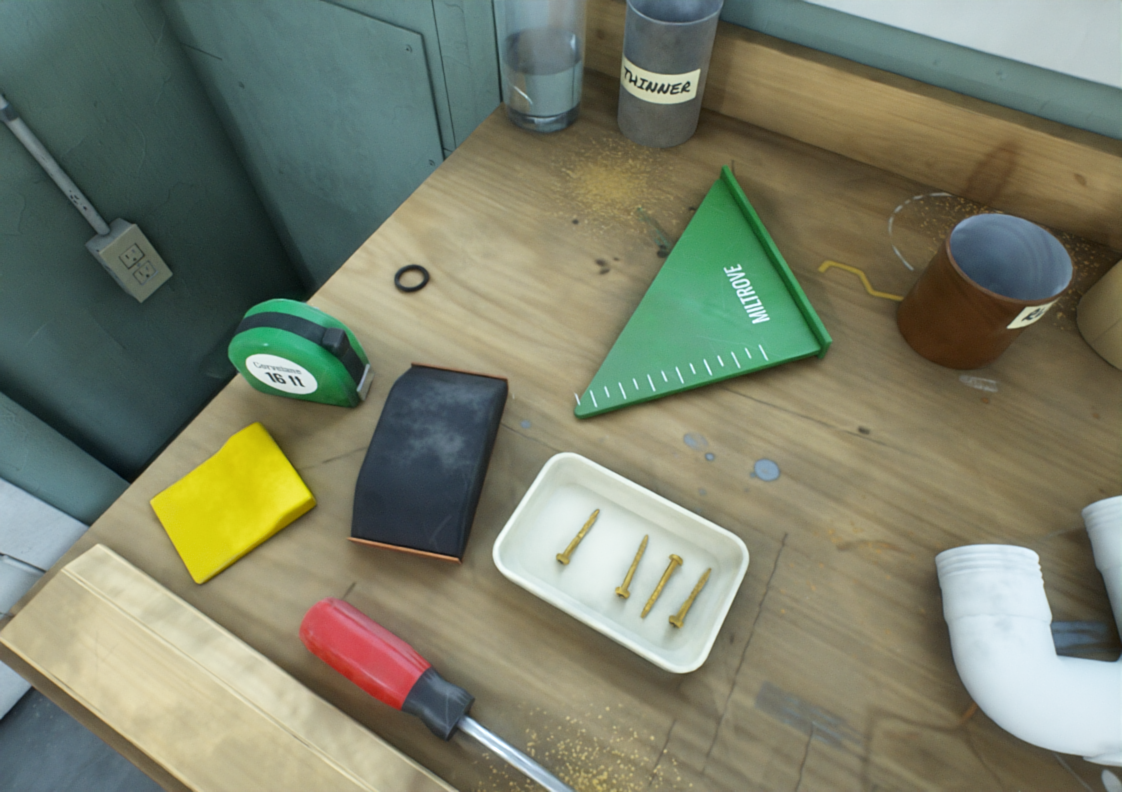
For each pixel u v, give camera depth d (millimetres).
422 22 724
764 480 426
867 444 438
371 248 525
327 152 1001
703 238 511
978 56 486
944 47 492
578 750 350
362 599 390
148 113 992
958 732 354
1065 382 461
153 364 1201
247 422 448
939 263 432
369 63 807
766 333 467
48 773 1140
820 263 515
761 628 381
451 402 414
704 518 414
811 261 516
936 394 457
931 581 393
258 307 419
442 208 546
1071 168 492
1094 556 389
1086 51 439
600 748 351
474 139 588
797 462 432
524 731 355
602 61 623
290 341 401
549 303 497
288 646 377
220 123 1105
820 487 423
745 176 563
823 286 504
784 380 463
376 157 948
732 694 364
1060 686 322
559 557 390
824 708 360
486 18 672
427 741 353
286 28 834
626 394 448
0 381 976
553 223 537
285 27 834
